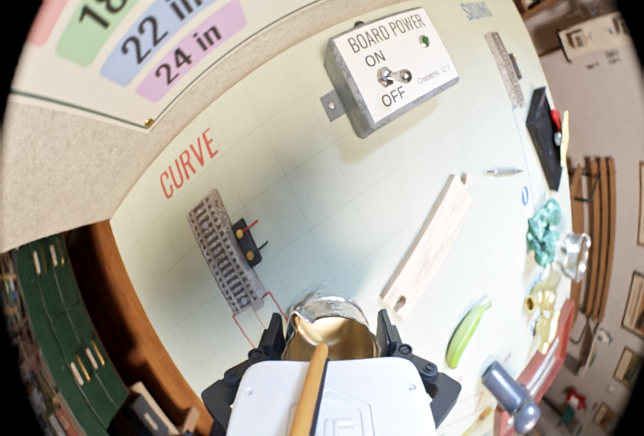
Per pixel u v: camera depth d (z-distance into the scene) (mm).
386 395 90
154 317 215
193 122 202
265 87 208
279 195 220
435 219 228
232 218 217
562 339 337
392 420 77
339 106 216
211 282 220
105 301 962
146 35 76
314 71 212
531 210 265
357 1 187
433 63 176
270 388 96
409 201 236
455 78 180
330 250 231
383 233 236
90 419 269
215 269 211
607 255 655
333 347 237
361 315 184
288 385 98
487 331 273
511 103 242
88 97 63
